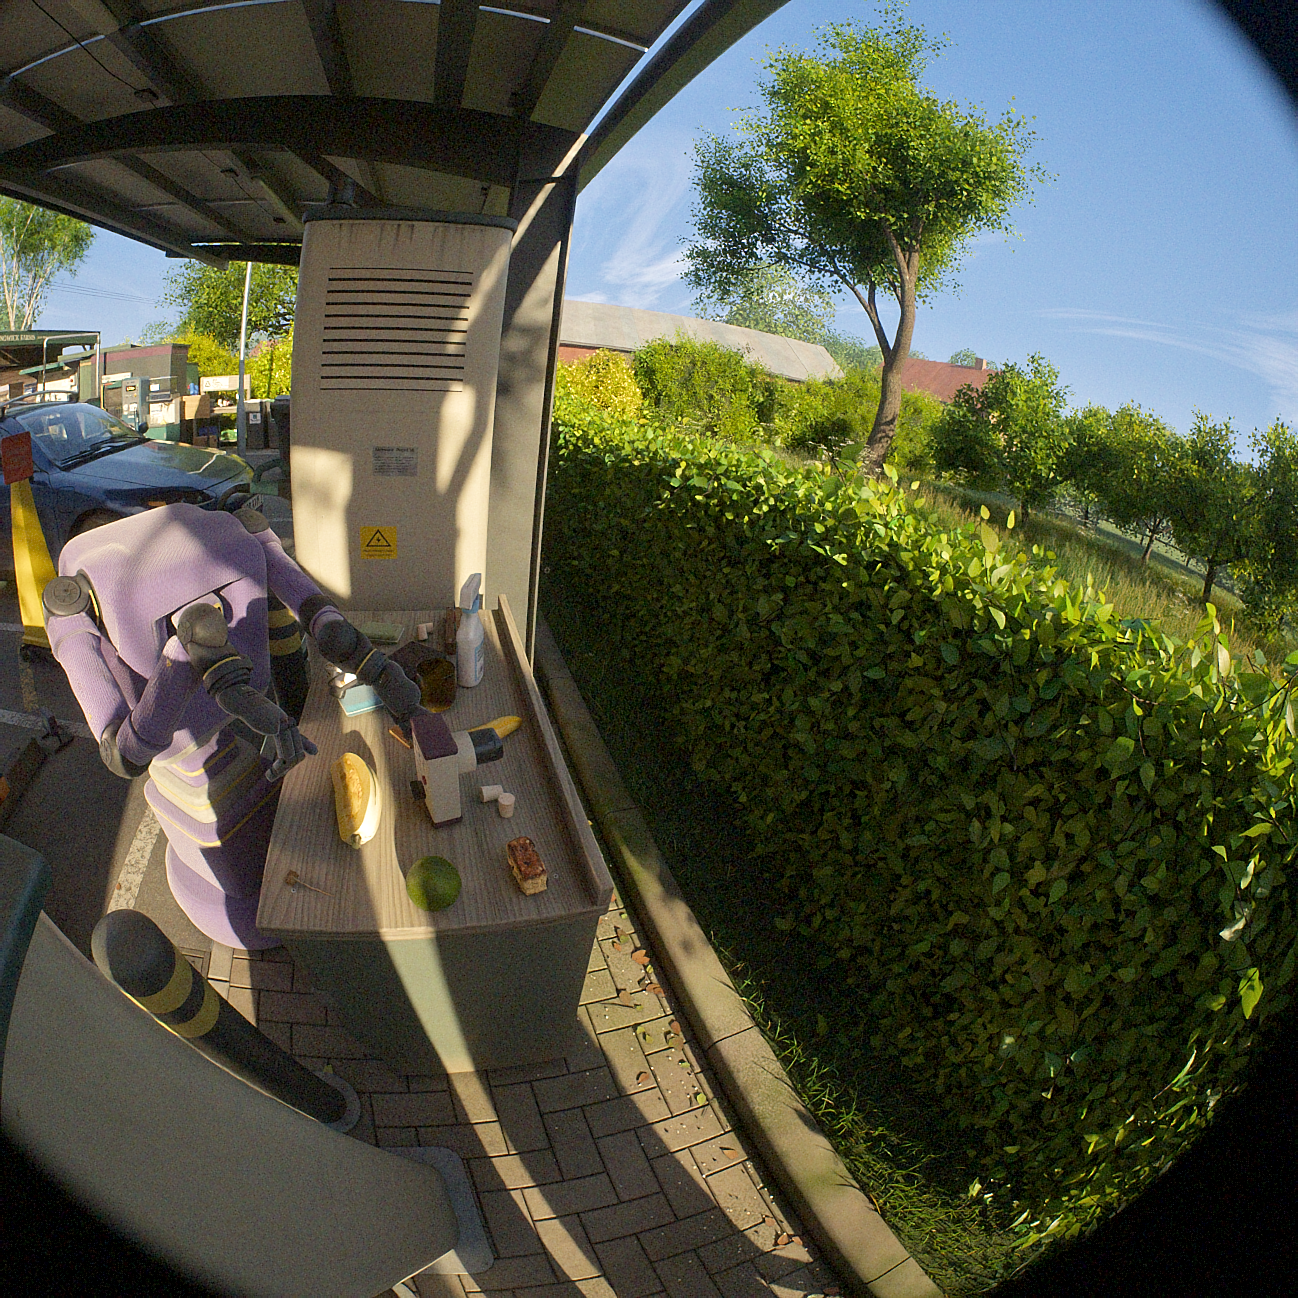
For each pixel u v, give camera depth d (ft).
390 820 2.147
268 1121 0.458
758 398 42.184
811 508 4.947
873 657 3.729
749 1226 1.190
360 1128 1.800
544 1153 1.928
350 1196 0.497
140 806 4.023
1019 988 1.721
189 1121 0.244
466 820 2.246
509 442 6.417
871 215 29.675
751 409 42.159
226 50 2.665
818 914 3.460
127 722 1.559
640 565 8.123
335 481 4.270
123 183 5.381
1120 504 29.874
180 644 1.578
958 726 2.894
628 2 2.717
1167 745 1.482
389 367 4.082
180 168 5.613
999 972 1.910
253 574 3.017
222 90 3.517
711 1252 0.982
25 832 2.692
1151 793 1.425
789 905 4.065
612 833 5.159
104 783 4.046
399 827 2.119
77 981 0.236
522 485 6.671
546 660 8.485
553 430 14.138
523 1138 2.040
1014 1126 1.017
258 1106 0.473
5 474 4.409
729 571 5.717
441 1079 2.441
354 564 4.589
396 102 4.210
